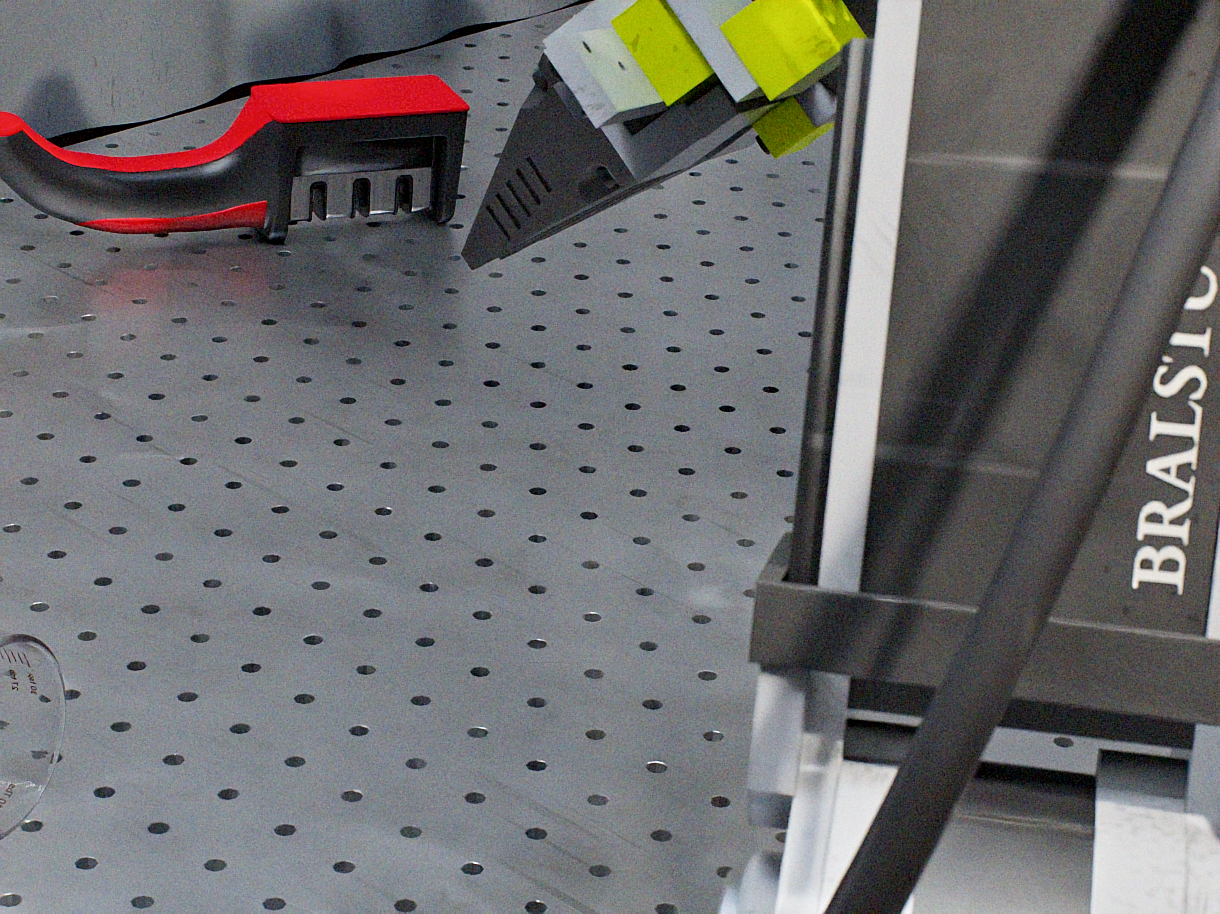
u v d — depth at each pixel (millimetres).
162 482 983
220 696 856
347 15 1397
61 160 1137
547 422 1038
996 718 319
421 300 1135
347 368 1074
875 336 411
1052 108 405
